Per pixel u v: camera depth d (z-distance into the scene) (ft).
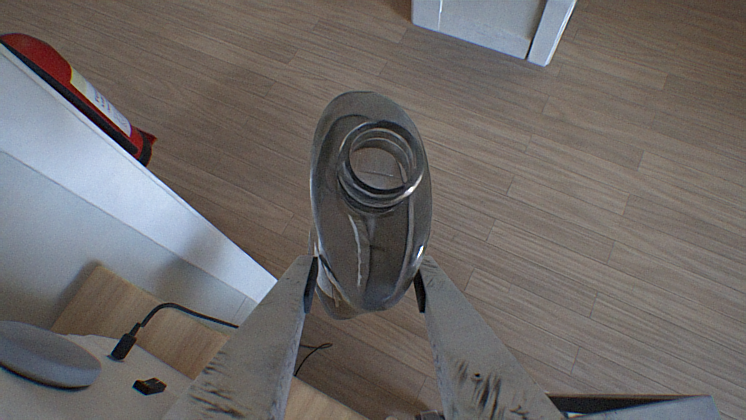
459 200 4.376
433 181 4.478
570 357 3.739
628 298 3.891
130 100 5.182
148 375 1.261
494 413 0.319
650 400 1.756
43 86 1.345
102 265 1.879
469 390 0.342
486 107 4.776
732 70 4.734
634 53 4.913
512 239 4.180
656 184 4.288
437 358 0.420
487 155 4.548
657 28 5.027
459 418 0.321
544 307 3.915
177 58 5.383
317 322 4.012
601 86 4.774
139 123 5.040
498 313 3.925
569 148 4.510
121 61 5.436
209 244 2.500
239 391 0.338
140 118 5.067
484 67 4.986
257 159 4.733
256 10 5.600
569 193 4.319
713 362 3.637
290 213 4.457
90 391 0.910
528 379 0.355
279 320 0.437
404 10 5.412
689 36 4.951
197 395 0.333
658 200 4.223
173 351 1.603
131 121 5.060
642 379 3.630
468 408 0.323
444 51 5.117
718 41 4.896
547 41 4.611
